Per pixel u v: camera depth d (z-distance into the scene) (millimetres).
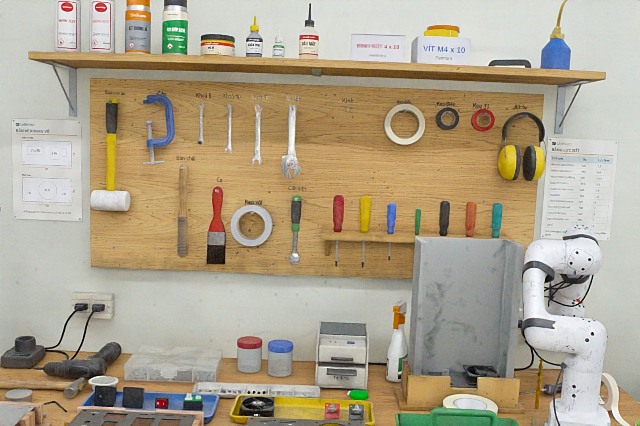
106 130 1741
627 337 1873
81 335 1885
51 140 1810
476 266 1624
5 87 1795
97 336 1885
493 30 1765
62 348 1891
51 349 1892
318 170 1788
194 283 1862
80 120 1802
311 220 1806
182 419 1335
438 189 1792
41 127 1805
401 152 1780
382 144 1778
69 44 1619
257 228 1810
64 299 1872
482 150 1778
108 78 1761
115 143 1783
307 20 1612
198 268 1826
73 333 1885
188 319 1876
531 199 1794
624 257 1843
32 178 1824
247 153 1784
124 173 1794
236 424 1443
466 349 1651
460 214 1801
